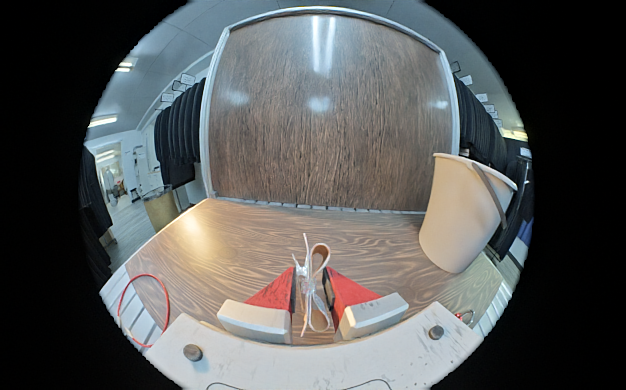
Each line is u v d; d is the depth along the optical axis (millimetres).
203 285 132
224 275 167
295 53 244
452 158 119
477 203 73
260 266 205
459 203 115
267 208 420
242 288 153
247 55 241
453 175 127
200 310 88
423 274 152
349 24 135
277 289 52
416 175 370
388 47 166
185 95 482
